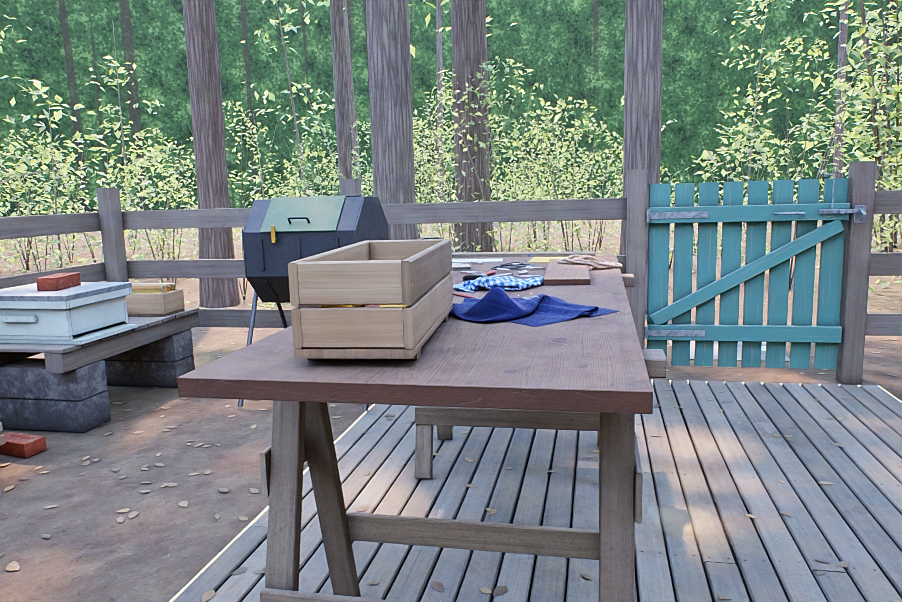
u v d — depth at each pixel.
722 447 2.833
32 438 3.015
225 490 2.556
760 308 3.721
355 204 3.457
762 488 2.444
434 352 1.275
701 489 2.453
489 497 2.447
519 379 1.077
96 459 2.904
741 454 2.755
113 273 4.474
